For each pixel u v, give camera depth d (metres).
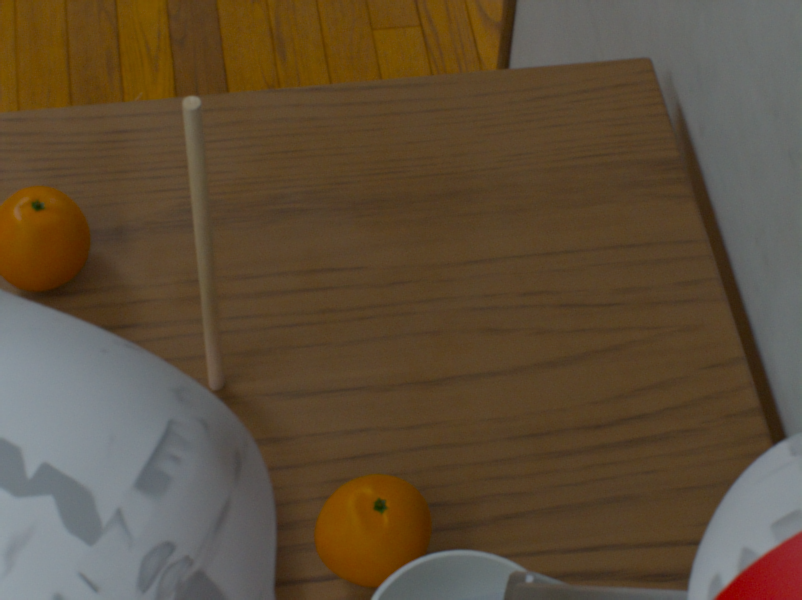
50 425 0.300
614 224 0.935
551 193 0.945
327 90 0.981
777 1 0.839
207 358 0.845
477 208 0.937
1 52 2.019
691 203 0.945
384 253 0.917
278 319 0.891
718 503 0.840
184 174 0.942
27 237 0.856
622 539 0.827
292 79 2.014
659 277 0.916
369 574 0.779
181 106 0.970
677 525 0.832
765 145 0.877
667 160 0.962
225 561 0.308
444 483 0.840
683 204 0.945
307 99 0.977
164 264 0.907
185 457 0.304
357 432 0.854
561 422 0.862
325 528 0.780
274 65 2.025
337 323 0.891
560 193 0.945
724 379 0.881
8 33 2.037
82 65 2.013
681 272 0.918
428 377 0.874
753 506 0.355
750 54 0.885
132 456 0.300
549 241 0.926
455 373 0.876
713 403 0.872
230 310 0.893
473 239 0.925
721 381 0.880
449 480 0.841
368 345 0.884
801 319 0.851
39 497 0.294
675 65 1.018
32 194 0.867
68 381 0.306
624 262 0.920
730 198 0.941
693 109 0.992
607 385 0.876
